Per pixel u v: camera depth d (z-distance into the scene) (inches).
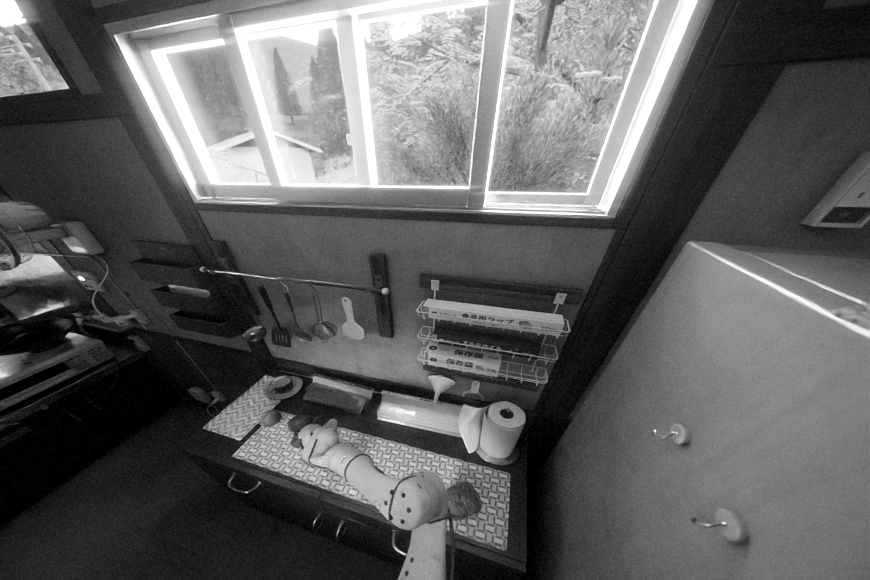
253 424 42.04
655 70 18.08
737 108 16.32
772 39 14.47
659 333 20.40
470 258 27.38
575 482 29.63
